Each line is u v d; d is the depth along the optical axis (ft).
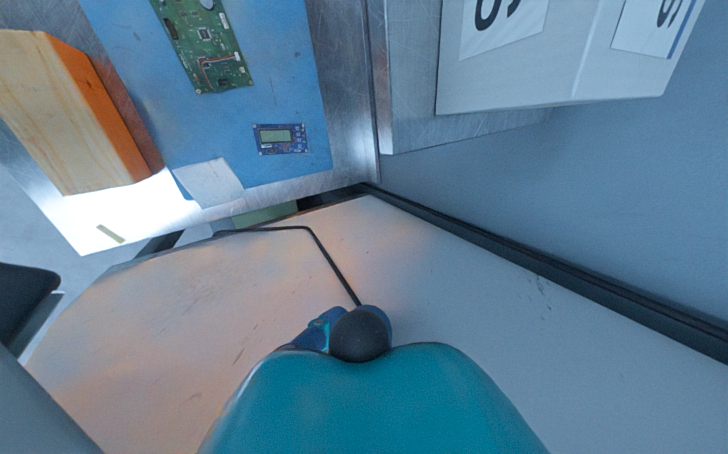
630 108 0.602
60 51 0.911
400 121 0.471
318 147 1.798
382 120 0.489
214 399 0.619
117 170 1.086
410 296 0.878
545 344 0.643
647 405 0.495
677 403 0.491
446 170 1.265
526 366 0.597
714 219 0.538
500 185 1.001
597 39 0.271
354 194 2.301
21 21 0.978
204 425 0.565
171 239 1.952
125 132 1.208
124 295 1.125
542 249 0.921
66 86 0.926
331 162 1.896
